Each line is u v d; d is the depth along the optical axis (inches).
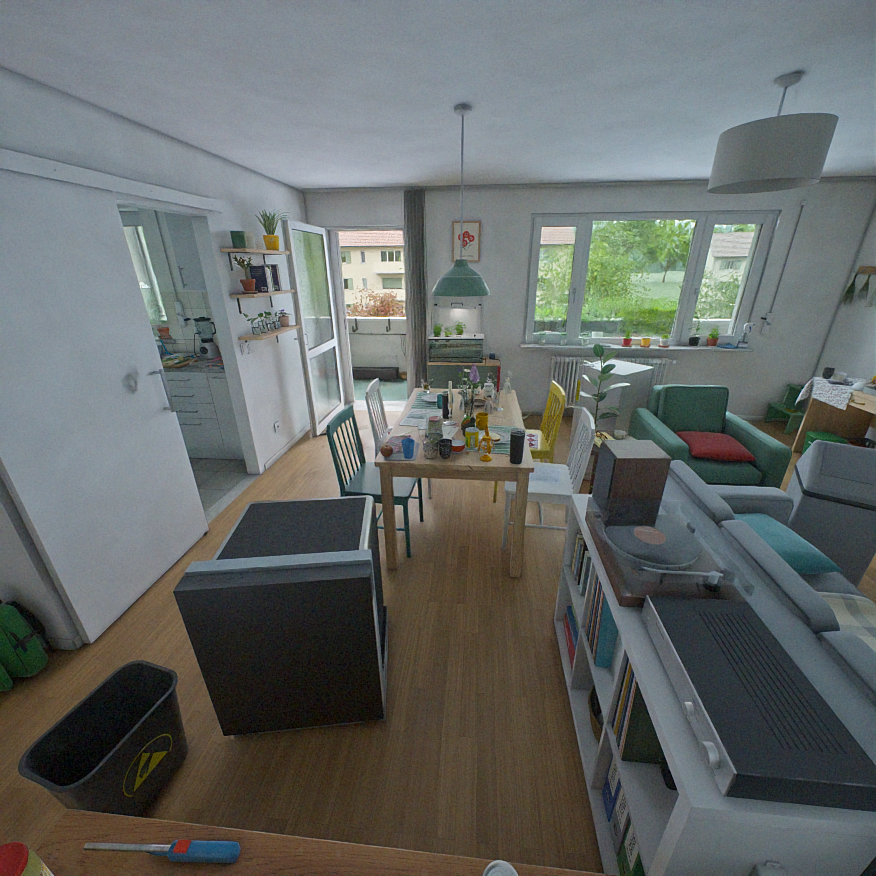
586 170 132.09
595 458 113.22
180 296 150.00
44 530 68.23
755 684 34.72
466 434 89.12
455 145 103.77
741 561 53.66
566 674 69.83
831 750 29.99
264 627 51.44
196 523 105.44
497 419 106.78
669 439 109.01
